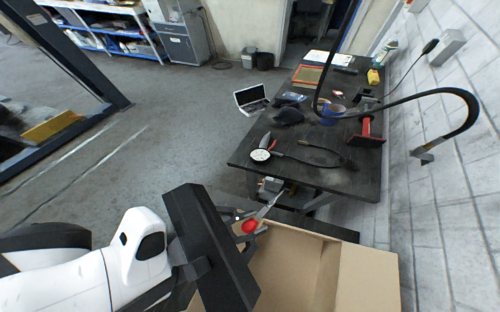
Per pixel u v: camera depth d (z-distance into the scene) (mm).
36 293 119
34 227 198
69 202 1411
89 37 2956
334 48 371
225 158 1698
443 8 758
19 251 175
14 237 179
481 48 459
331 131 737
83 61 1622
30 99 2271
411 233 420
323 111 776
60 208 1379
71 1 2346
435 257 343
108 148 1766
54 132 1674
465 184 348
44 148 1645
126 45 2777
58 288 127
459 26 592
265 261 520
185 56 2721
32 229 193
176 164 1650
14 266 165
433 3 884
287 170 614
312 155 656
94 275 139
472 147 367
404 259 407
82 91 2394
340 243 443
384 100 953
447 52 558
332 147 682
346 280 384
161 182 1530
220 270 113
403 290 377
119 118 2046
